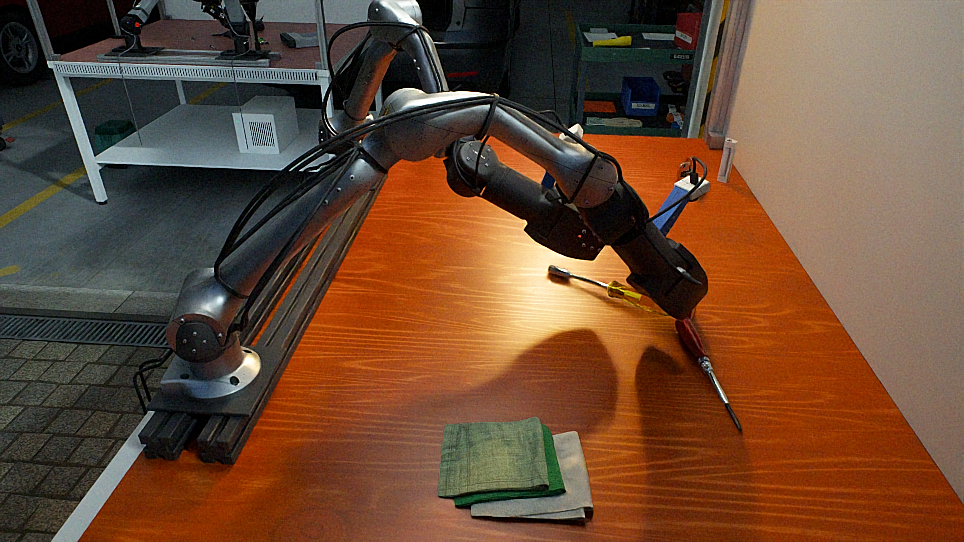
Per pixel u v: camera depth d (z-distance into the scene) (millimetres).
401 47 1047
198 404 800
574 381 915
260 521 709
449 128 699
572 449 782
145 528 700
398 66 4095
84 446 1931
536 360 954
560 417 853
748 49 1567
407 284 1130
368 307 1068
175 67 2898
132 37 2942
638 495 745
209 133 3632
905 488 759
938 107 822
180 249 2959
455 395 887
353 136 633
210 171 3753
